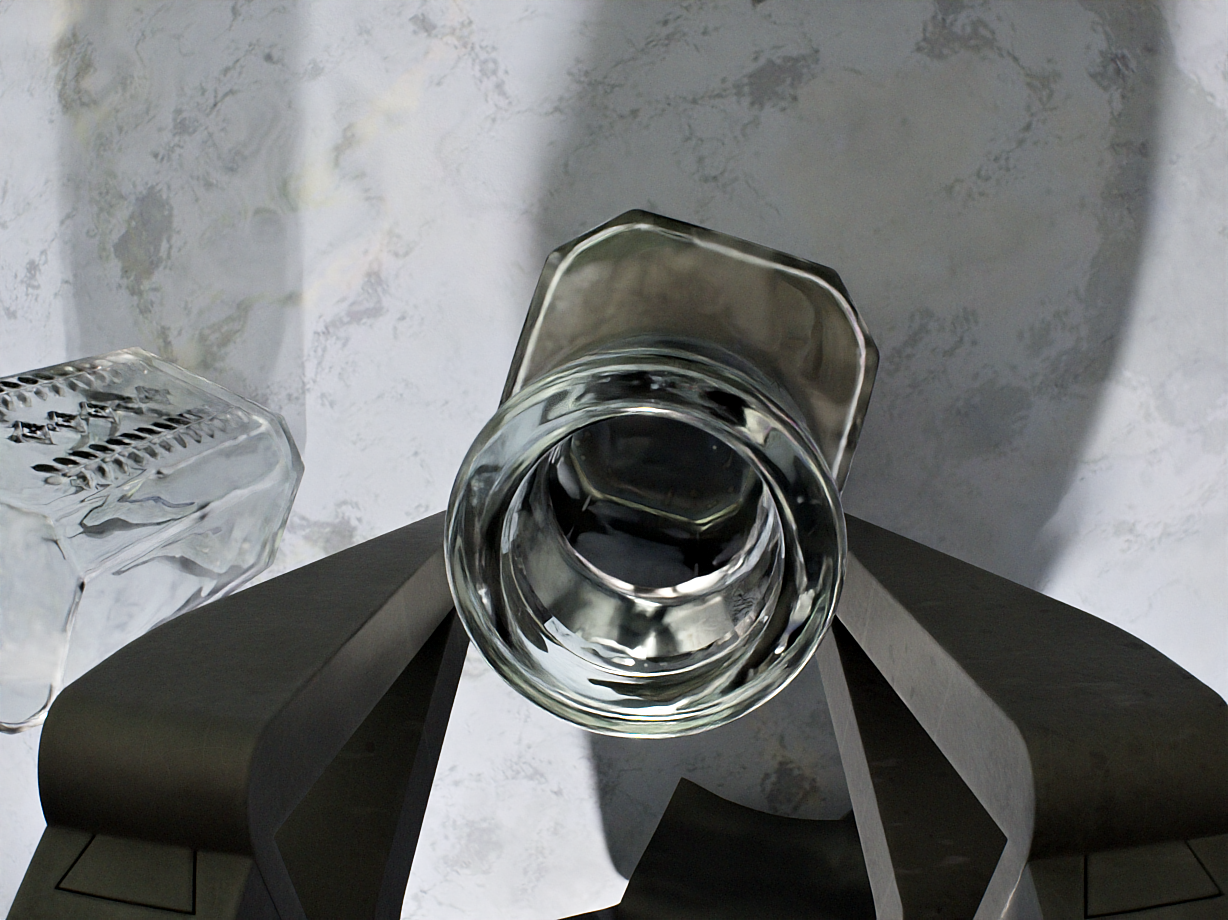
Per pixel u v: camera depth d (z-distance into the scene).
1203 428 0.193
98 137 0.200
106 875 0.068
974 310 0.193
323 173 0.198
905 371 0.196
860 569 0.114
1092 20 0.179
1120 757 0.070
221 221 0.201
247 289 0.204
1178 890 0.066
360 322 0.203
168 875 0.069
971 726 0.082
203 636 0.089
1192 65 0.178
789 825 0.203
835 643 0.125
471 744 0.219
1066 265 0.189
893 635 0.103
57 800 0.071
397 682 0.121
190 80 0.196
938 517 0.201
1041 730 0.072
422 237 0.199
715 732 0.214
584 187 0.194
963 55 0.183
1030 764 0.070
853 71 0.186
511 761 0.219
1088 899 0.066
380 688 0.101
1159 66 0.179
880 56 0.185
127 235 0.203
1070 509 0.198
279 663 0.085
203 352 0.207
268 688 0.080
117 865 0.069
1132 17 0.178
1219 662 0.202
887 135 0.188
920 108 0.186
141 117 0.198
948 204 0.189
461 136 0.194
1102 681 0.079
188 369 0.208
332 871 0.103
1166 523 0.197
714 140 0.191
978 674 0.082
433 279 0.200
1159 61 0.179
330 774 0.112
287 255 0.202
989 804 0.078
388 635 0.103
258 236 0.201
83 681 0.077
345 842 0.105
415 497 0.209
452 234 0.198
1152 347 0.191
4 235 0.206
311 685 0.083
